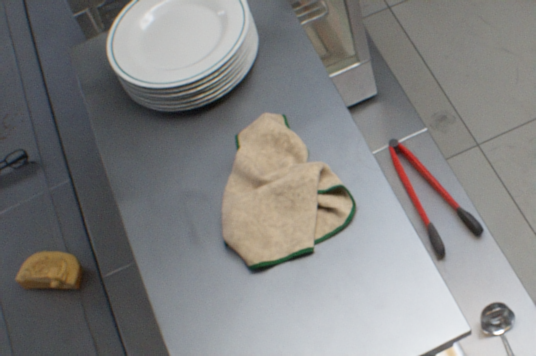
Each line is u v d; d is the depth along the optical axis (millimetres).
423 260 992
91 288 1548
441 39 2935
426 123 2763
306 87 1120
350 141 1076
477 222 1495
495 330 1426
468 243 1511
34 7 1839
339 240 1007
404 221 1018
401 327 952
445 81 2844
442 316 957
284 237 1003
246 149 1046
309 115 1098
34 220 1625
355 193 1038
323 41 1583
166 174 1060
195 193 1045
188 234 1017
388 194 1036
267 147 1059
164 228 1022
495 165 2677
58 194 1653
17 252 1590
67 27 1802
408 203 1554
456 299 1460
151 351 1425
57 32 1796
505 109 2781
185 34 1106
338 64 1574
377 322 956
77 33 1792
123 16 1111
